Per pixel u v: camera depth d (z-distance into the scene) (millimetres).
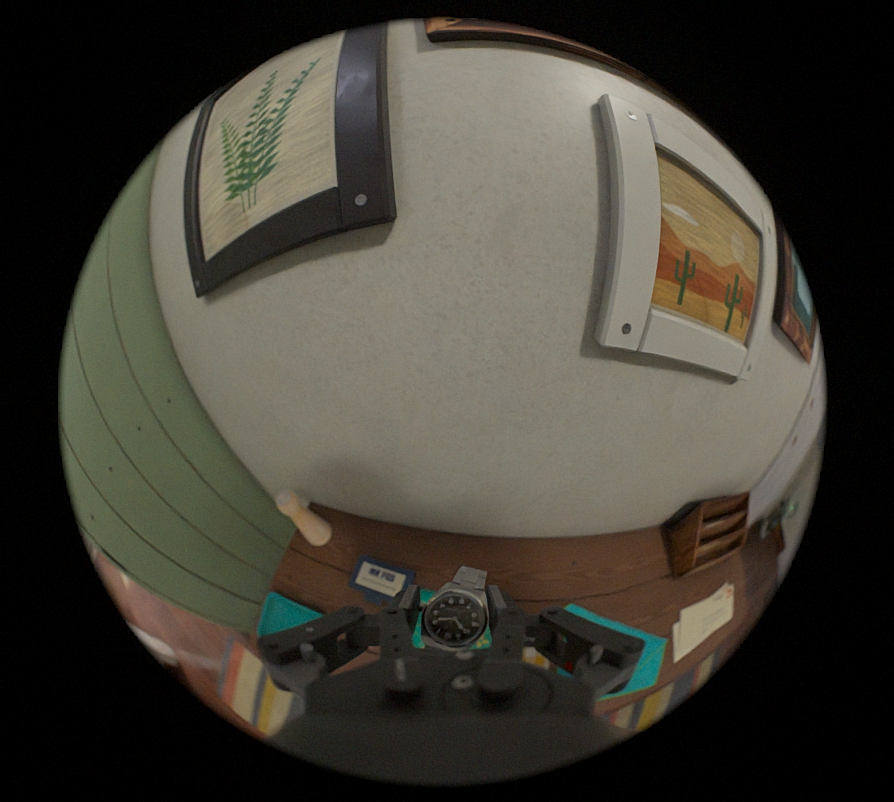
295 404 279
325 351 220
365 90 51
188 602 171
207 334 232
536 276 148
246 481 493
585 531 373
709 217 55
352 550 400
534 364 191
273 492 551
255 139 67
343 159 93
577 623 58
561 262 137
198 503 322
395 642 53
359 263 162
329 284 175
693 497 274
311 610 271
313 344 217
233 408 328
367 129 78
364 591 320
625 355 166
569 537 389
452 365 207
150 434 214
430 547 408
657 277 112
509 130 81
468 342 191
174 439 279
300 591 313
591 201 102
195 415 342
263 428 339
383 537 426
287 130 71
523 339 180
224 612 268
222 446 422
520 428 237
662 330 127
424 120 82
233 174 89
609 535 369
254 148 75
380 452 304
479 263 150
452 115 78
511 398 217
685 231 78
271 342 223
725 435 177
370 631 71
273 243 136
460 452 275
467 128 85
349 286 175
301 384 255
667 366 159
